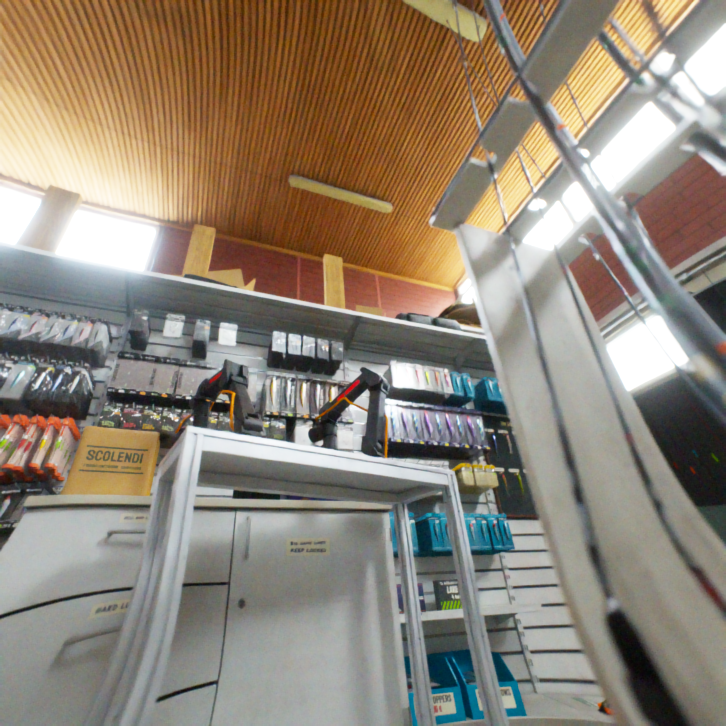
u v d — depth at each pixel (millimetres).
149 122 3968
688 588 556
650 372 3336
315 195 4784
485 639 1108
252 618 1253
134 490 1370
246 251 5175
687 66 444
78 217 4614
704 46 667
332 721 1202
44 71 3742
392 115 4058
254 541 1374
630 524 581
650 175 810
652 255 594
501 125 699
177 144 4157
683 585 556
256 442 998
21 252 1848
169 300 2145
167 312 2221
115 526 1254
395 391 2365
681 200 3296
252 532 1387
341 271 3089
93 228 4606
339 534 1488
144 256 4652
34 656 1093
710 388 341
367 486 1418
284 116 3999
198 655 1166
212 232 2824
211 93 3779
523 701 1738
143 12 3406
